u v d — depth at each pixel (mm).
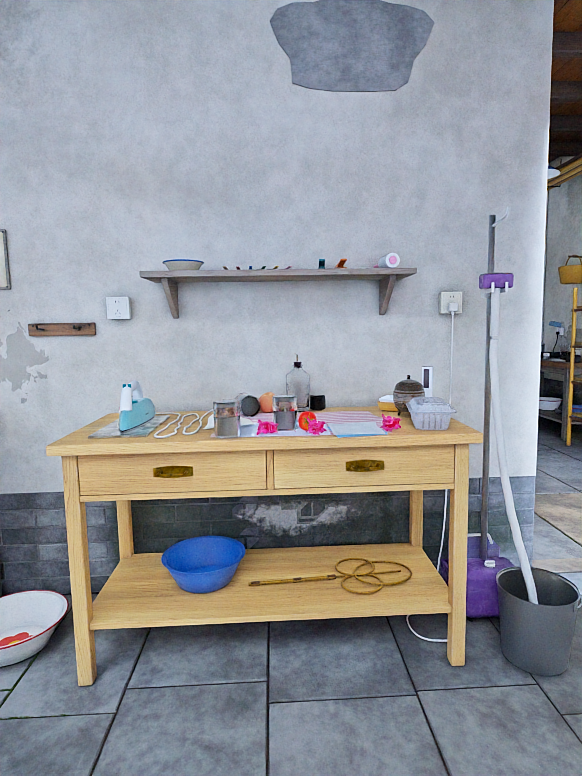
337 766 1225
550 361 4750
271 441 1437
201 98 1866
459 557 1534
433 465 1500
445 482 1509
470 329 2020
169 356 1969
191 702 1446
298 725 1354
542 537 2520
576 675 1527
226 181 1905
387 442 1455
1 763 1251
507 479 1717
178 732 1339
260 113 1883
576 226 5228
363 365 2014
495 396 1745
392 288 1836
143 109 1860
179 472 1461
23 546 2024
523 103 1930
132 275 1926
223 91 1868
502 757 1242
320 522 2077
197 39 1842
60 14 1809
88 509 2021
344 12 1854
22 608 1855
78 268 1913
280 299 1966
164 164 1886
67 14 1810
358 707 1414
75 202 1885
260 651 1667
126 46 1832
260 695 1468
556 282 5620
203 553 1873
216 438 1461
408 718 1371
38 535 2021
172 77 1853
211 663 1612
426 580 1731
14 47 1813
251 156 1899
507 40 1900
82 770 1227
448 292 1962
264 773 1211
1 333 1925
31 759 1262
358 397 2027
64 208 1885
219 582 1670
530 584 1644
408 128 1918
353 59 1874
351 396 2025
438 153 1934
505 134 1939
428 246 1973
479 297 2007
